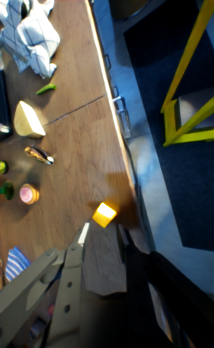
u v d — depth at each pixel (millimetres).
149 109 930
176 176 840
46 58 205
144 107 951
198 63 778
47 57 205
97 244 179
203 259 771
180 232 832
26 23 179
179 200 832
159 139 895
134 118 993
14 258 286
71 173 205
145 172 950
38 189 253
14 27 200
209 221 753
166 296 59
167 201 873
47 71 216
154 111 912
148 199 939
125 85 1031
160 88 890
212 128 607
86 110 188
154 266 66
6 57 325
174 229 852
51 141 231
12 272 294
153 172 920
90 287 186
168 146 866
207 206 758
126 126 1027
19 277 55
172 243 858
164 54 877
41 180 248
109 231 169
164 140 878
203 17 316
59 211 221
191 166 797
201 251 776
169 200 867
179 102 634
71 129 205
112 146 166
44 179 243
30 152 203
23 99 282
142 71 954
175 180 844
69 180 208
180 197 829
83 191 192
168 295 59
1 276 334
